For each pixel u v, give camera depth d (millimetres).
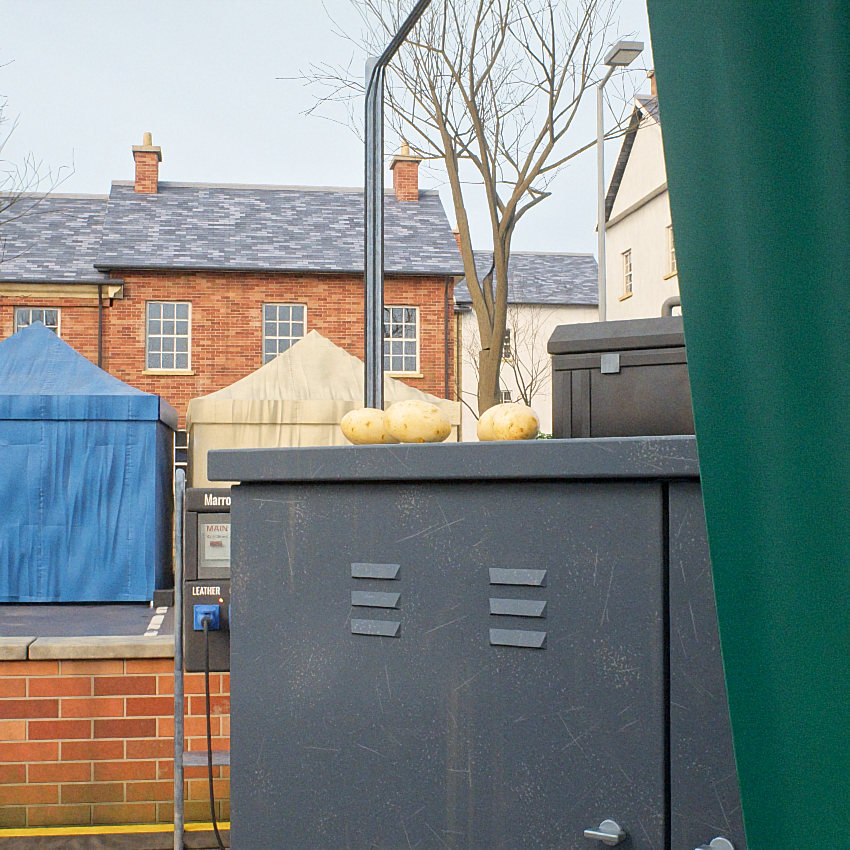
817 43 584
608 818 1675
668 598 1656
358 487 1939
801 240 581
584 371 1921
